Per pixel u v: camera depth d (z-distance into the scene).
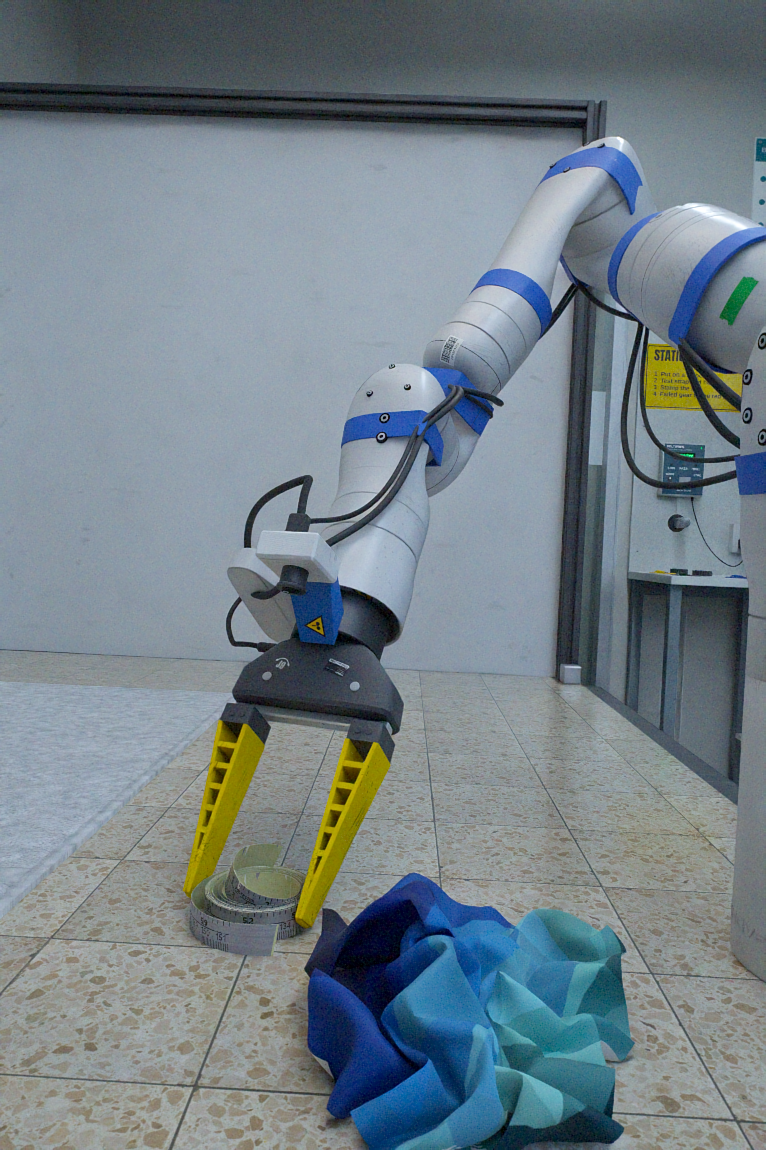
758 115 3.143
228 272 1.281
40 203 1.288
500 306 0.622
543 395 1.270
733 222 0.508
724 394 0.479
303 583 0.434
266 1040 0.315
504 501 1.280
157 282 1.282
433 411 0.546
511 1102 0.259
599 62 3.151
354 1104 0.270
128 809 0.572
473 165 1.265
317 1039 0.295
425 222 1.272
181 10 3.179
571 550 1.240
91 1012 0.328
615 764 0.757
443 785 0.664
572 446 1.237
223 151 1.276
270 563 0.438
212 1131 0.265
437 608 1.282
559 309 0.769
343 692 0.455
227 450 1.288
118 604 1.296
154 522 1.290
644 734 0.891
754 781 0.386
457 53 3.161
